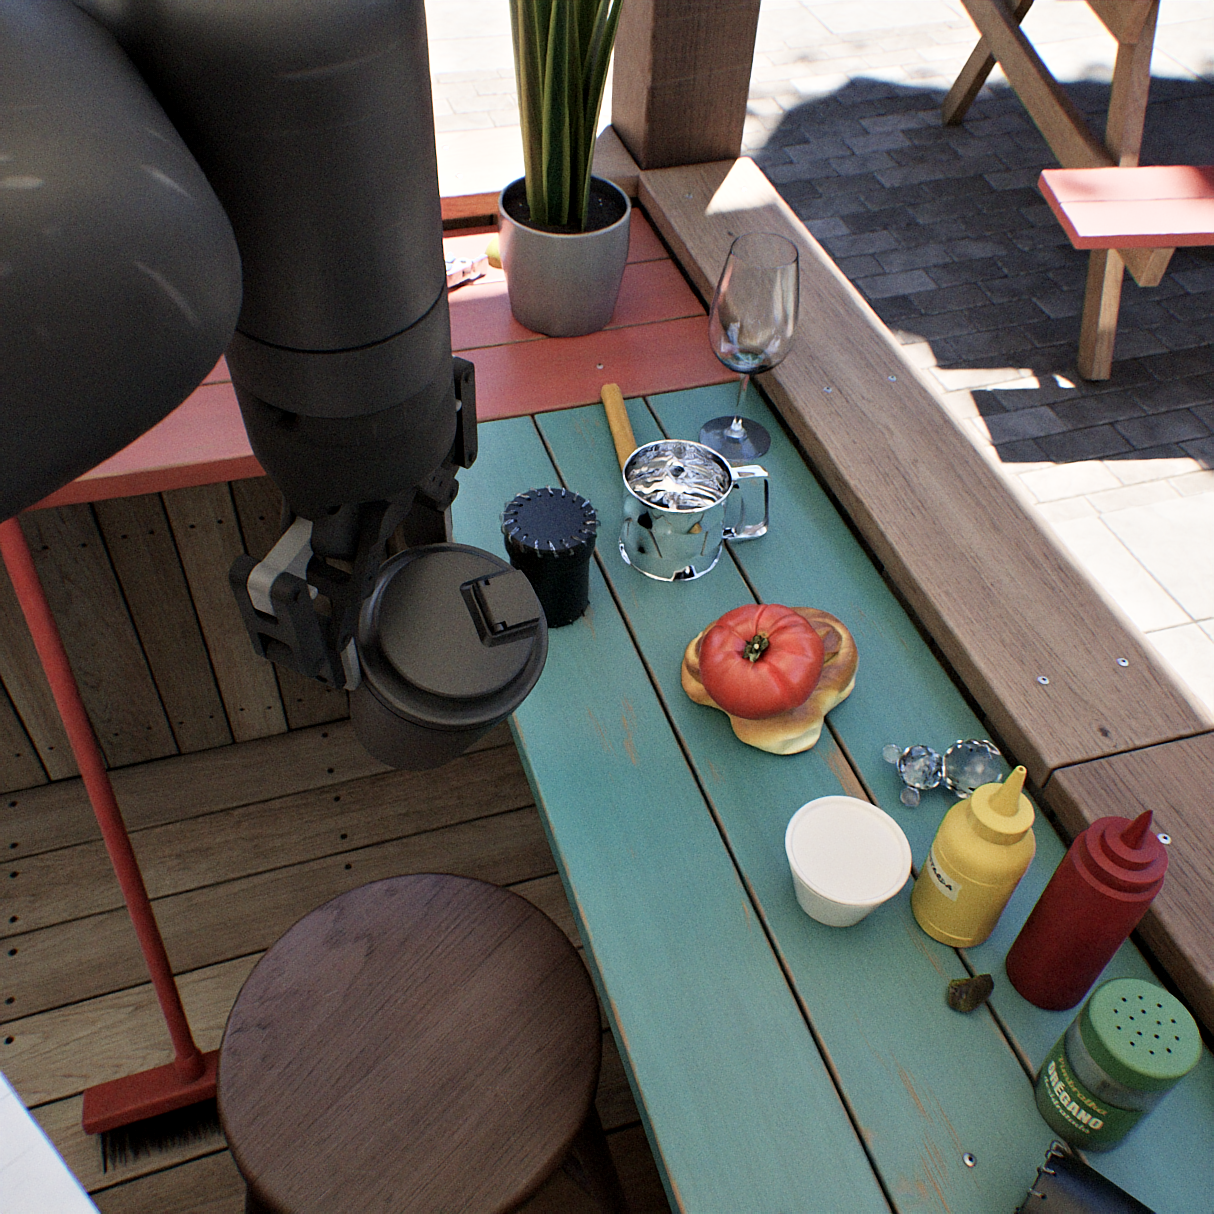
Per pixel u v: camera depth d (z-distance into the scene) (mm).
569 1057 1058
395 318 374
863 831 901
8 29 273
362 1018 1077
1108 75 4236
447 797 2122
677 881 938
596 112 1279
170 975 1568
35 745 2032
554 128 1273
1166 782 962
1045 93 3178
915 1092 837
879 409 1277
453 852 2047
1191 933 874
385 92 318
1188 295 3330
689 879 939
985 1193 797
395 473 426
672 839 963
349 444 407
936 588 1098
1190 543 2659
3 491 290
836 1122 821
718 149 1622
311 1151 1000
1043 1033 871
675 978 883
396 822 2083
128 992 1864
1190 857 917
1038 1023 875
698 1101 825
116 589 1848
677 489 1203
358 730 614
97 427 288
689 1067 840
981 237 3507
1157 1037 748
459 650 521
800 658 953
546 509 1066
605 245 1343
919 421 1265
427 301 383
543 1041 1068
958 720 1060
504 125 3855
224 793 2110
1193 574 2594
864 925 920
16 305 257
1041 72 3231
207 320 284
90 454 296
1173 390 3035
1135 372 3085
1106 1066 748
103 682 1974
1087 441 2890
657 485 1197
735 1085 834
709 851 957
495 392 1351
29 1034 1818
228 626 1967
